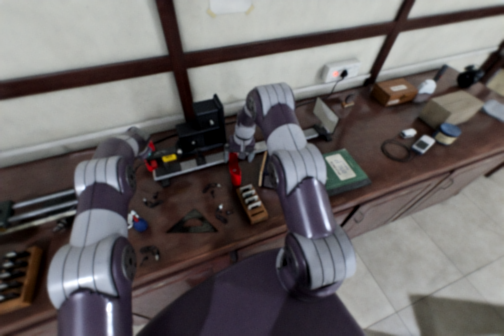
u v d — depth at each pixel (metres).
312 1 1.000
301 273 0.379
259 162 1.068
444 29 1.413
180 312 0.449
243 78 1.167
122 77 0.936
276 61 1.161
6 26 0.721
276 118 0.450
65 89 0.896
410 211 1.653
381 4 1.130
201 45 0.973
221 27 0.948
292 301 0.464
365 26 1.169
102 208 0.368
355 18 1.137
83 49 0.837
